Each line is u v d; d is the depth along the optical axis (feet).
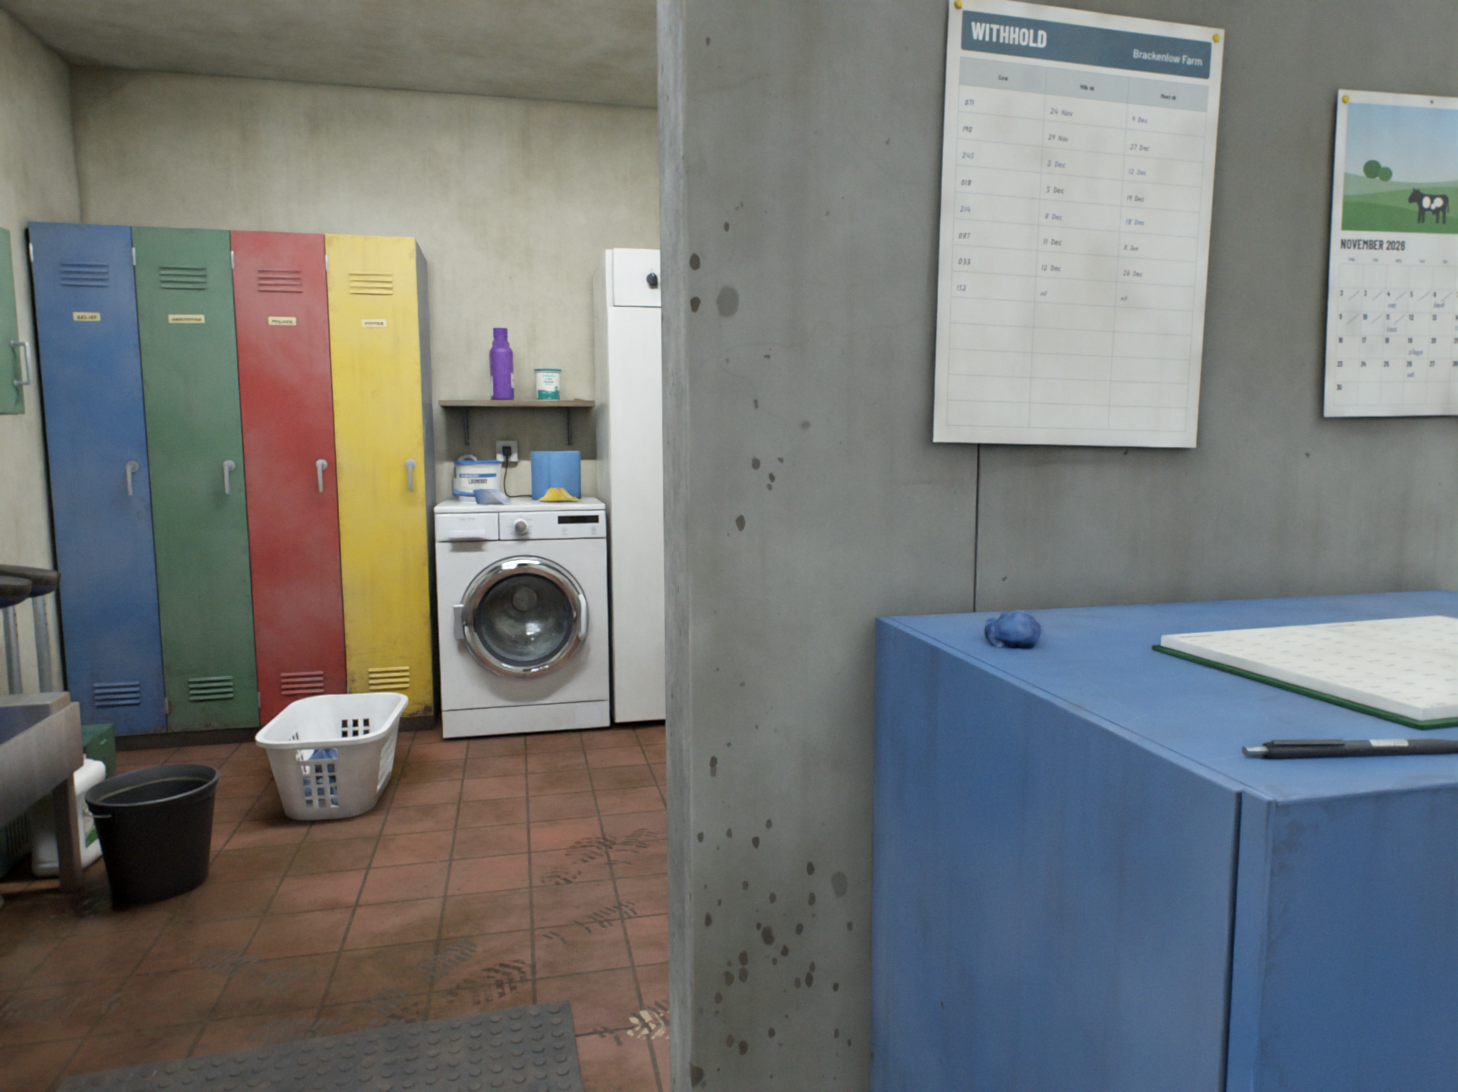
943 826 2.609
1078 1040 1.996
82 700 10.592
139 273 10.267
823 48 2.839
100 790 7.460
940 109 2.939
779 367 2.914
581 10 9.838
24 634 9.804
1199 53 3.095
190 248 10.350
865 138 2.897
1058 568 3.200
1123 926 1.833
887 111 2.903
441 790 9.541
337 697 10.072
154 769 7.834
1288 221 3.252
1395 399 3.402
